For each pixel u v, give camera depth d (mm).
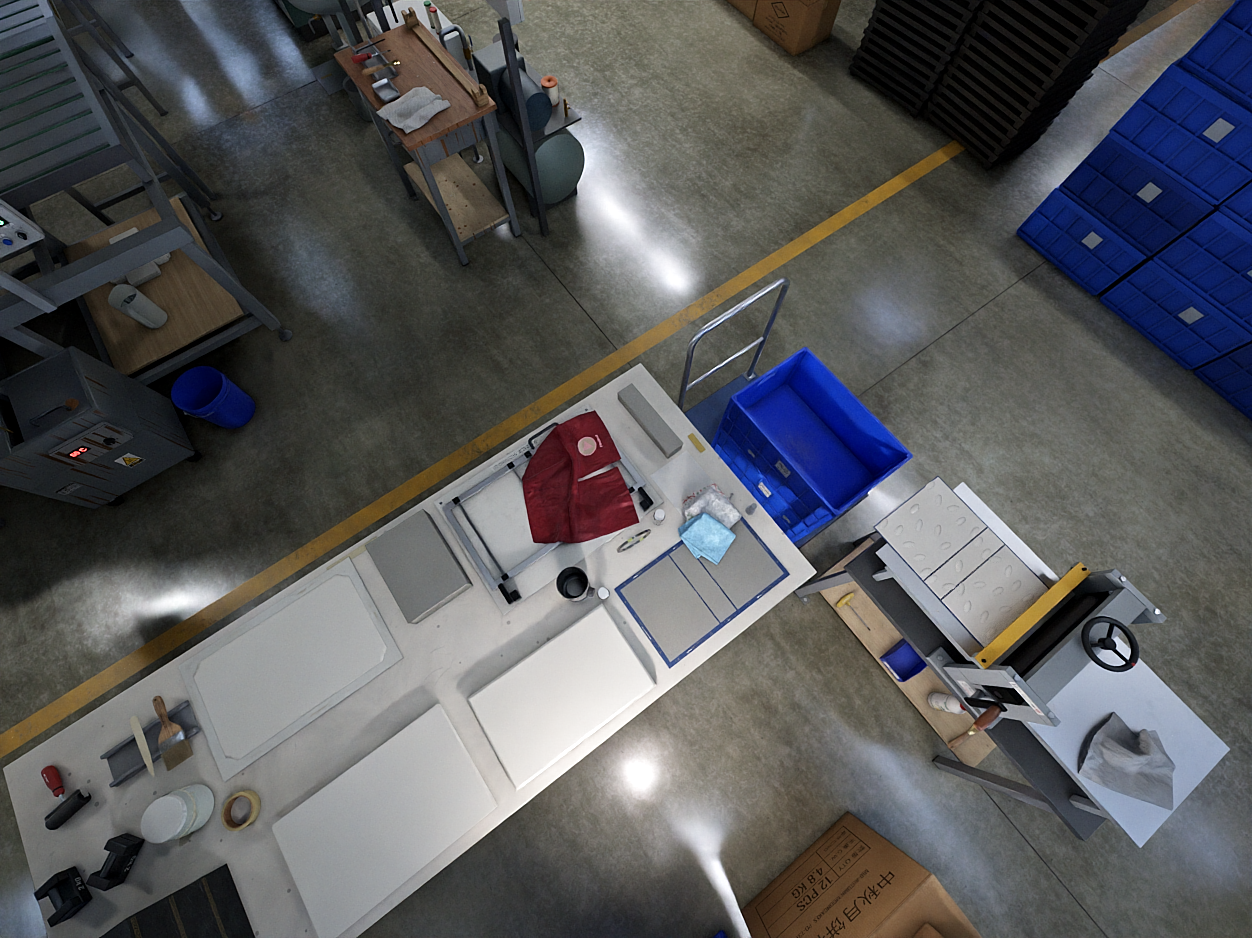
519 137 2647
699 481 1758
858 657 2294
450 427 2697
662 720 2218
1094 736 1400
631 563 1667
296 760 1487
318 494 2581
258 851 1414
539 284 2998
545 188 2868
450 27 2654
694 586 1638
